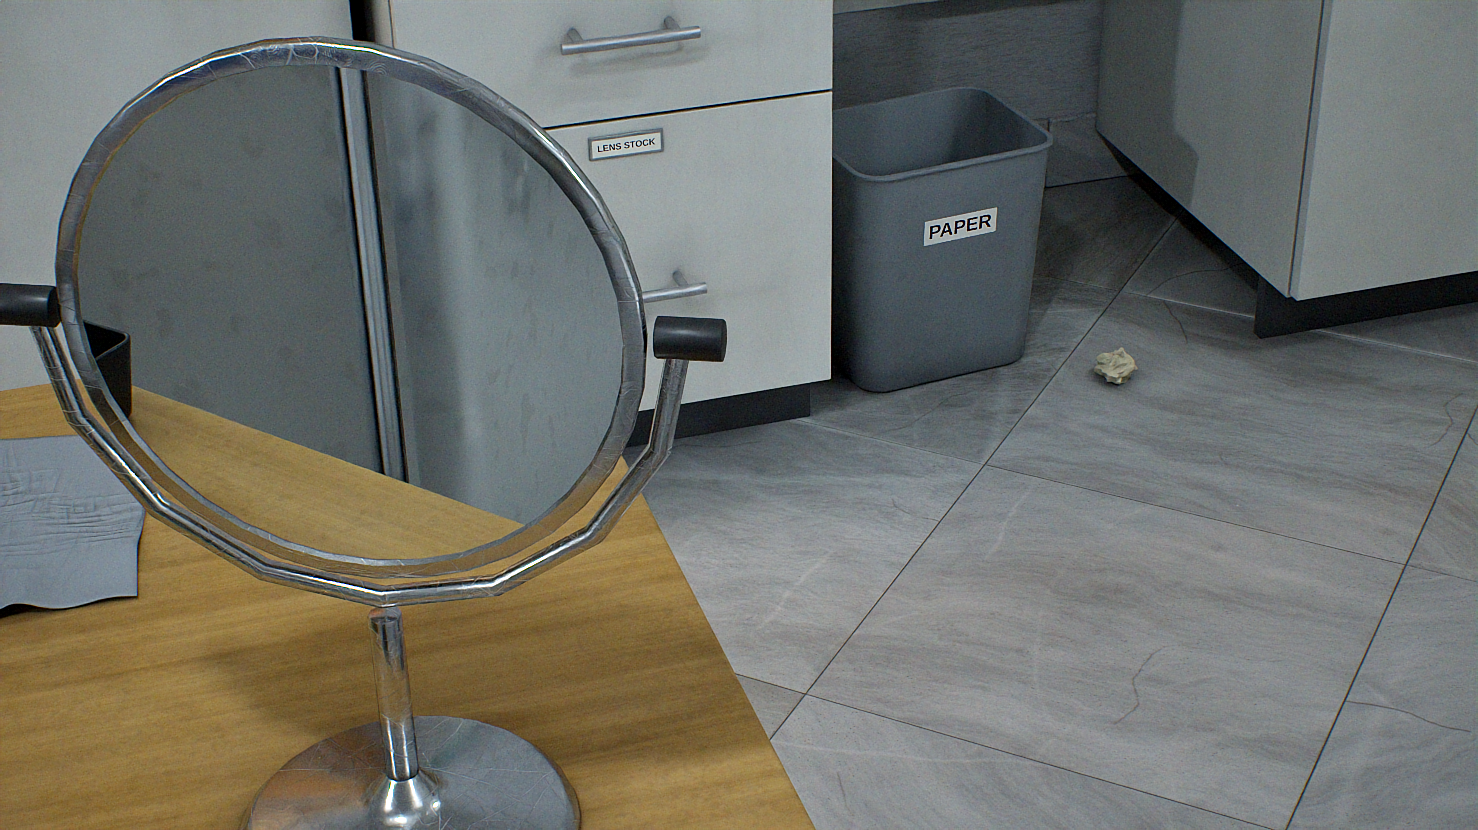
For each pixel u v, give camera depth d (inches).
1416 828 78.00
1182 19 110.02
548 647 37.62
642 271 93.21
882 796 79.91
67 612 38.70
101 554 40.05
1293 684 85.03
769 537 94.10
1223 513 95.10
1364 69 98.97
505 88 87.60
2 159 87.97
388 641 31.65
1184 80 110.86
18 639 38.05
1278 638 87.52
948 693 84.90
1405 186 102.68
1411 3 98.05
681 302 94.45
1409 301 109.56
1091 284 113.12
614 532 40.55
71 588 39.21
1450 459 98.47
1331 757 81.33
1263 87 103.56
